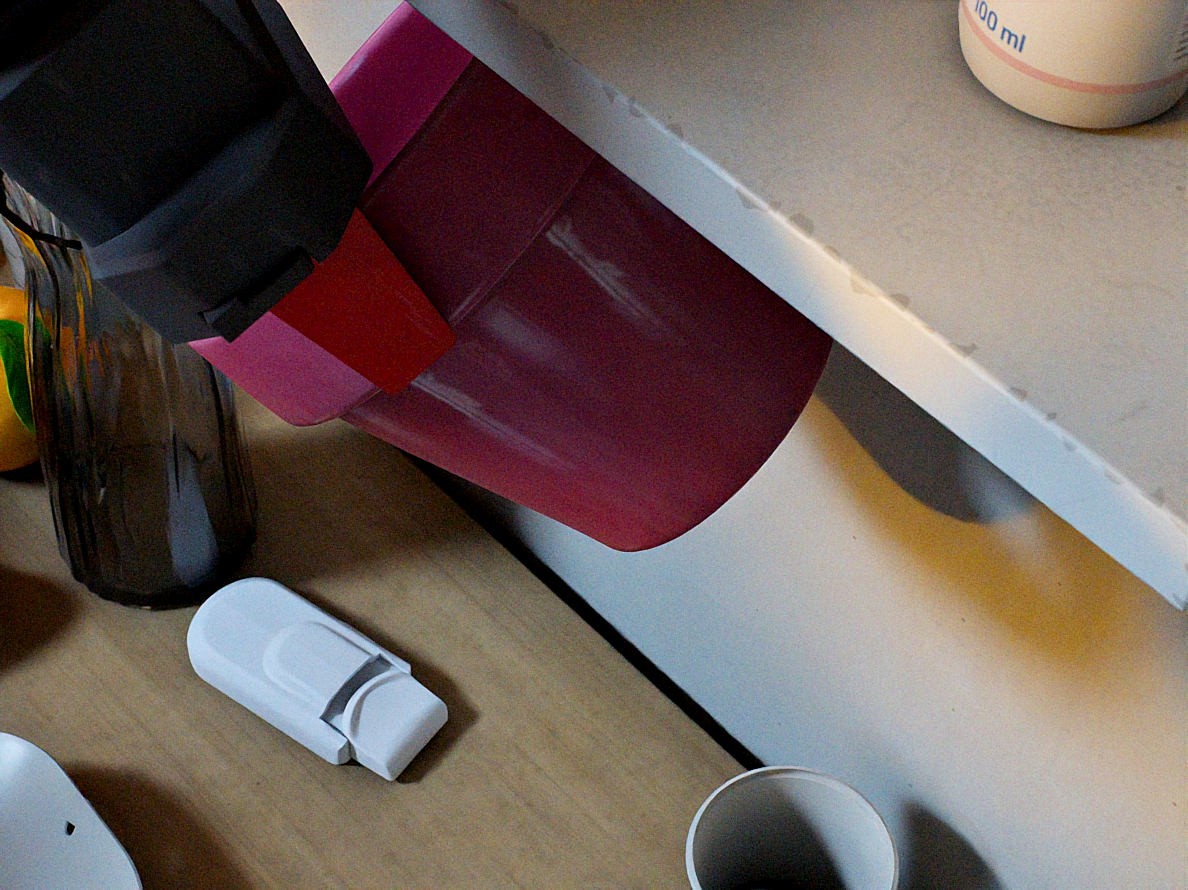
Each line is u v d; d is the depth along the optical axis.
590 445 0.549
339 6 0.811
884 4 0.410
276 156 0.424
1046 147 0.388
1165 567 0.346
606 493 0.563
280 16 0.495
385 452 0.948
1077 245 0.374
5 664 0.872
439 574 0.910
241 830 0.833
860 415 0.699
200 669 0.867
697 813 0.763
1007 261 0.371
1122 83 0.379
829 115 0.390
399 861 0.829
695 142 0.384
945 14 0.409
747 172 0.381
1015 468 0.362
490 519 0.949
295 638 0.860
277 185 0.423
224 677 0.859
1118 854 0.721
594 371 0.536
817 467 0.734
